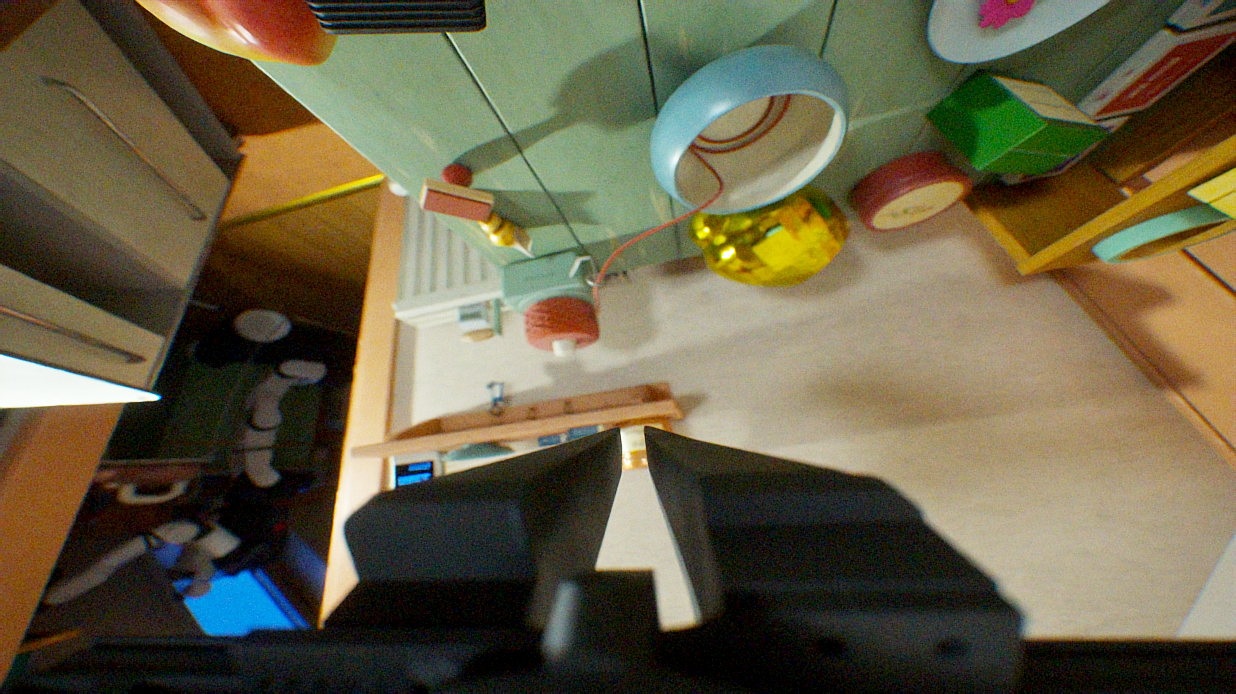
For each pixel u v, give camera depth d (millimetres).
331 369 2170
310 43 188
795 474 56
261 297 1721
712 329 642
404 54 245
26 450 907
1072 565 421
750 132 328
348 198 1211
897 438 512
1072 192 432
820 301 619
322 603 2190
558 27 241
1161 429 453
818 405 552
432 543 57
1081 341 510
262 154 1021
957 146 324
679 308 674
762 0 240
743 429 562
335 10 157
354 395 746
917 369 542
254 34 173
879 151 385
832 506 51
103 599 1566
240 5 163
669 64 273
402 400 728
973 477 475
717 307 657
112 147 591
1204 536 407
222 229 1270
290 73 248
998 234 440
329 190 1168
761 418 563
